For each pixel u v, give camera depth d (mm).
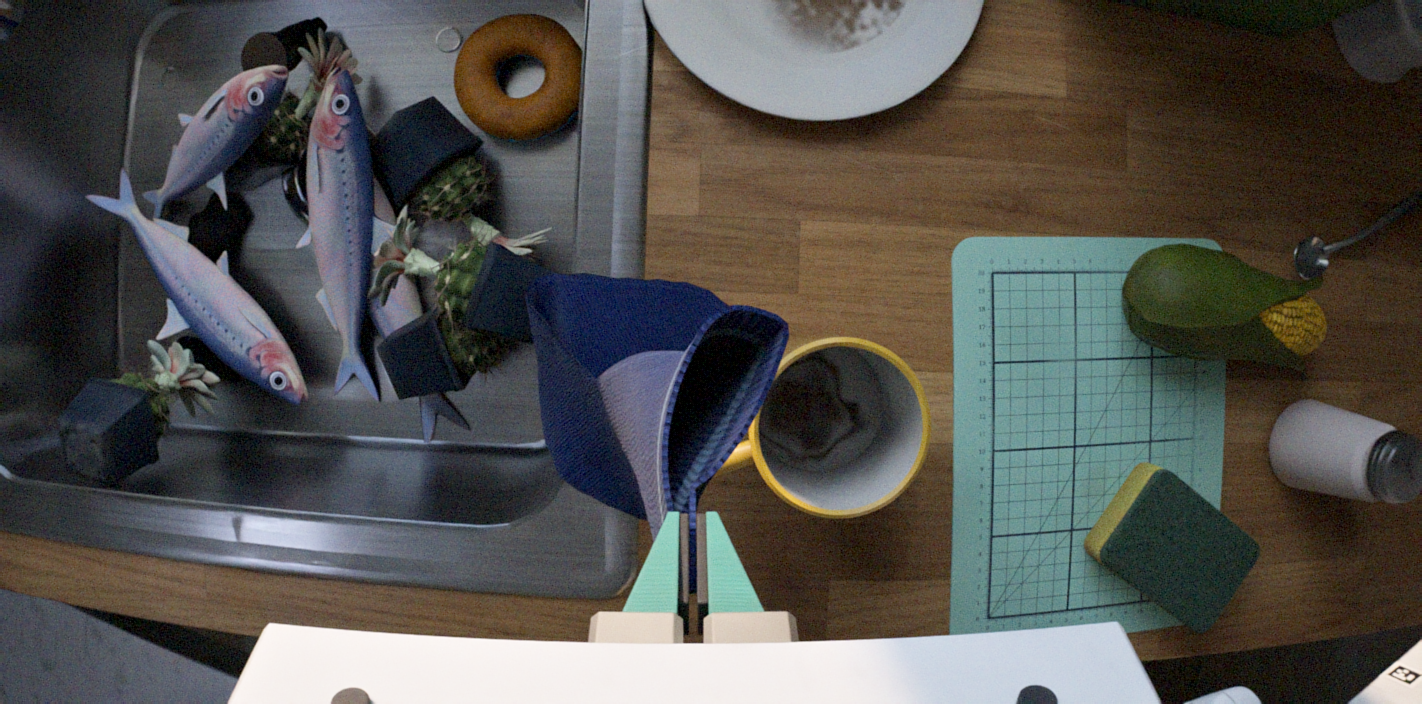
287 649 124
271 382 597
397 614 490
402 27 638
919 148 488
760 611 155
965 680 125
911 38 474
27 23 491
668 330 483
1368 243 502
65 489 476
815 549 497
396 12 637
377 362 651
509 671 124
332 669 121
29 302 529
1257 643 512
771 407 485
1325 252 492
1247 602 510
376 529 485
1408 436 401
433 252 648
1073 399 496
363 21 637
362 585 489
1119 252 493
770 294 489
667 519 182
